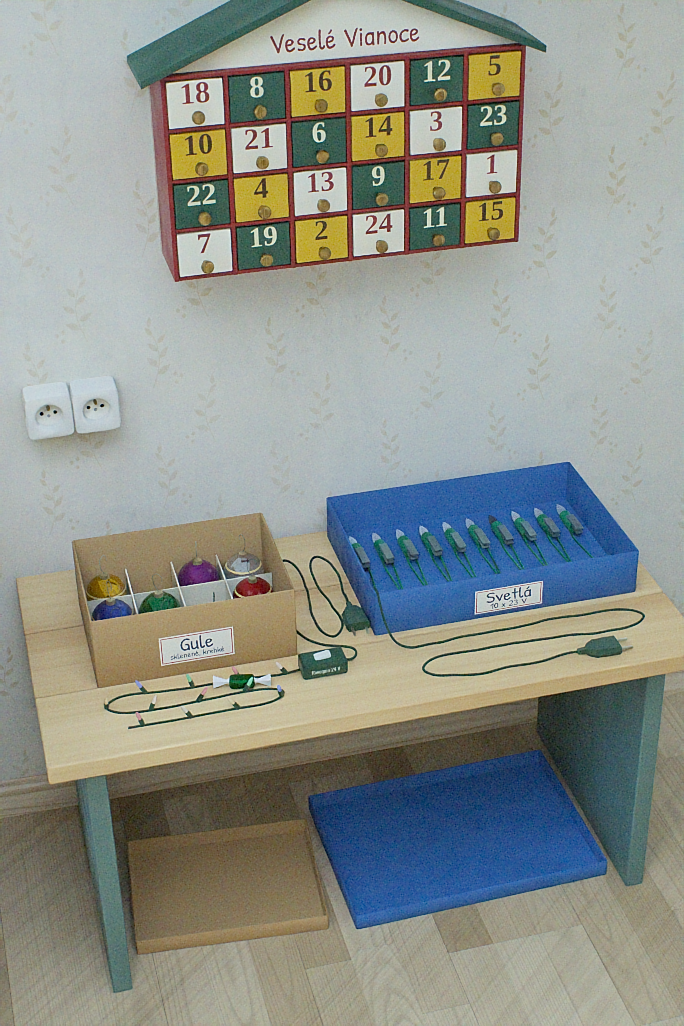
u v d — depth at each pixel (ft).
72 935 7.837
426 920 7.889
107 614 7.253
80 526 7.853
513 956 7.678
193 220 6.814
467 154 6.999
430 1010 7.404
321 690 7.060
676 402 8.392
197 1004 7.456
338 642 7.361
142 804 8.644
